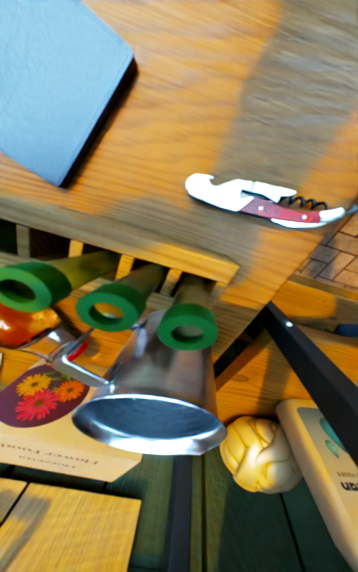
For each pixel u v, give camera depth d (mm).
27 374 203
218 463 309
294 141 112
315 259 1014
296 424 224
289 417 236
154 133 114
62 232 103
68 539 192
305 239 143
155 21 91
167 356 116
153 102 107
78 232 103
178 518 221
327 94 101
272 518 265
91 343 223
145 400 151
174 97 105
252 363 224
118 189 132
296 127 109
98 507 218
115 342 219
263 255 151
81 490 227
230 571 212
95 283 120
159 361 111
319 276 1069
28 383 195
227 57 96
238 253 152
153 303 126
